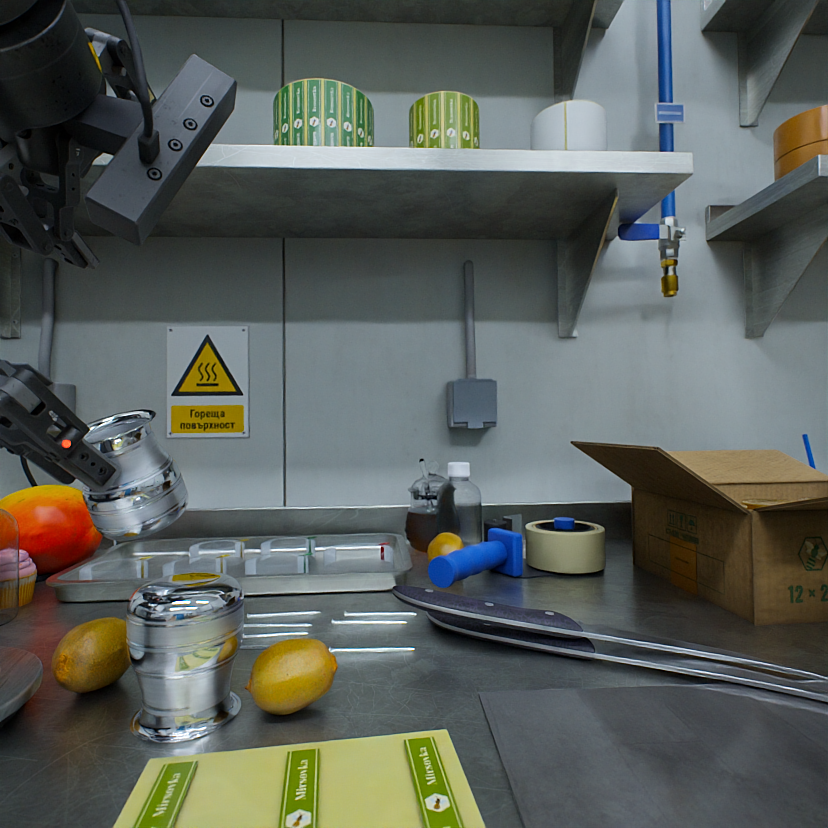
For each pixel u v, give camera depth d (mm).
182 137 320
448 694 373
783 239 840
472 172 655
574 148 729
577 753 300
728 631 481
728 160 919
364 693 376
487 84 901
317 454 871
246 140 878
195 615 323
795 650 439
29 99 289
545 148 748
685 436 903
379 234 863
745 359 912
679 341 907
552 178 673
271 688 334
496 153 653
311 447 871
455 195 720
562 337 897
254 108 879
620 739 313
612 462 651
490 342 890
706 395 907
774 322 916
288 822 250
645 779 277
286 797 267
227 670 345
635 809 256
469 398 828
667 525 634
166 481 415
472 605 440
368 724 337
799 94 929
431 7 861
